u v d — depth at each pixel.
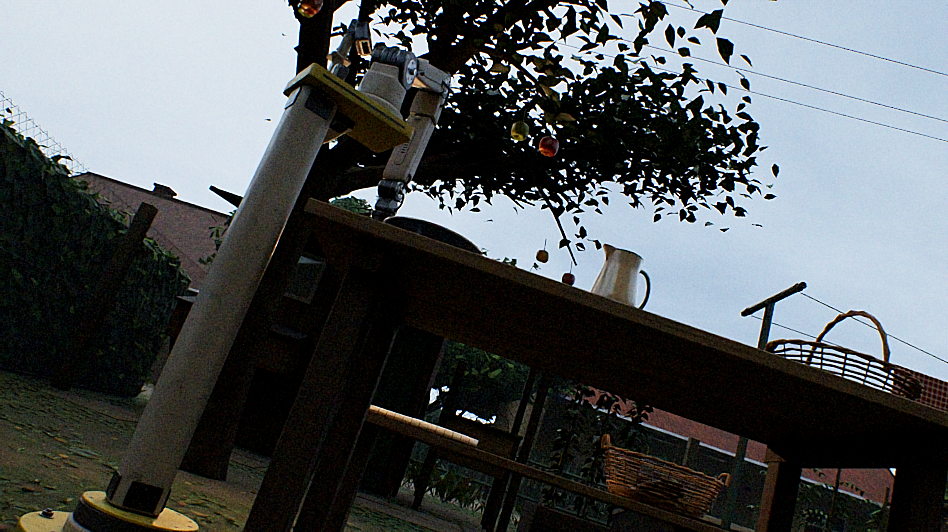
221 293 1.244
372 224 1.276
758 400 1.528
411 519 3.994
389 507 4.321
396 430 2.229
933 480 1.310
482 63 4.449
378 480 5.116
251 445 5.117
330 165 3.183
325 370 1.265
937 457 1.283
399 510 4.378
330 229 1.326
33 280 4.159
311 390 1.252
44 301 4.481
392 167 1.760
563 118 2.430
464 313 1.640
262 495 1.191
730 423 1.883
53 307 4.602
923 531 1.279
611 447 2.377
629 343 1.415
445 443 2.232
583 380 1.967
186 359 1.201
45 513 1.145
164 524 1.129
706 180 3.932
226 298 1.249
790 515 1.823
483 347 1.977
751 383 1.408
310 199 1.279
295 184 1.346
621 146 3.993
